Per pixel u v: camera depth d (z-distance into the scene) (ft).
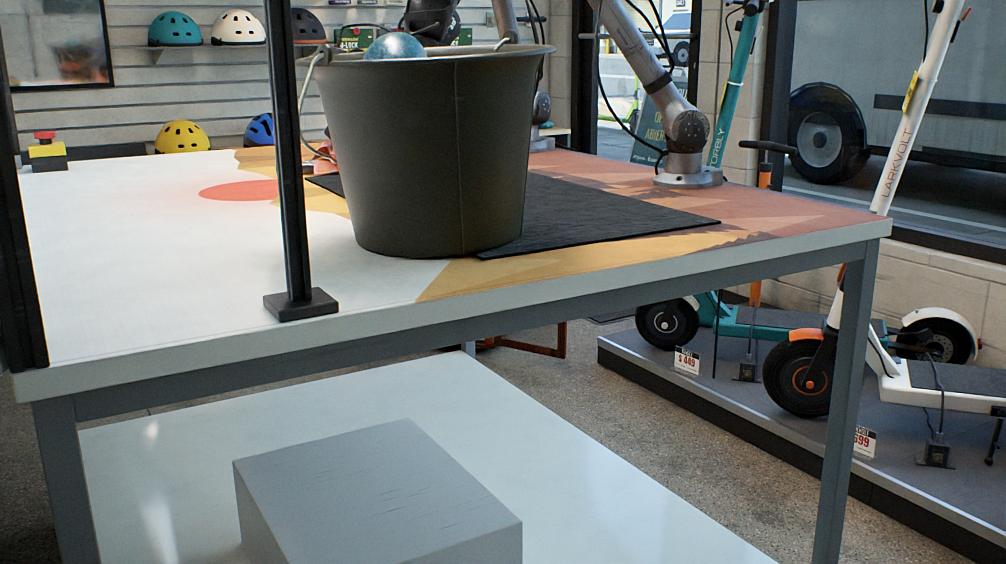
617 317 11.241
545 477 5.790
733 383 8.349
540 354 10.038
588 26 13.439
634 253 3.374
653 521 5.252
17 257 2.142
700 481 7.160
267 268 3.197
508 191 3.327
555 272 3.114
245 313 2.680
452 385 7.322
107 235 3.756
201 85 11.310
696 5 11.337
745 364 8.337
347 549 4.040
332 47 5.297
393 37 3.522
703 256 3.401
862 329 4.139
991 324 8.254
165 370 2.409
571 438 6.346
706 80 11.098
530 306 3.060
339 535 4.154
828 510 4.439
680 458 7.553
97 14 10.405
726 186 4.829
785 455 7.440
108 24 10.542
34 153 5.508
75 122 10.620
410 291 2.897
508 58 3.050
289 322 2.593
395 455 4.948
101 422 8.323
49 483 2.350
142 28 10.791
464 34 12.782
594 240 3.533
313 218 4.065
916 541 6.262
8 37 9.966
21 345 2.217
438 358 7.934
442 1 4.557
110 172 5.529
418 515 4.326
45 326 2.570
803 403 7.529
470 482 4.644
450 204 3.197
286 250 2.650
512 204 3.378
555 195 4.518
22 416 8.455
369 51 3.501
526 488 5.651
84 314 2.680
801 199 4.443
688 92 11.734
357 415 6.755
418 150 3.094
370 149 3.146
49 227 3.928
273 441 6.327
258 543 4.553
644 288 3.324
